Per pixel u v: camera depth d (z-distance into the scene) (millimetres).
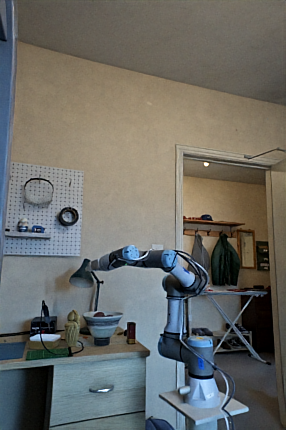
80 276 1522
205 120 2337
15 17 531
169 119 2233
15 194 1792
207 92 2377
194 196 4539
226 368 3498
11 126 504
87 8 1697
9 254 1759
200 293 1126
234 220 4716
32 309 1761
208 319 4340
